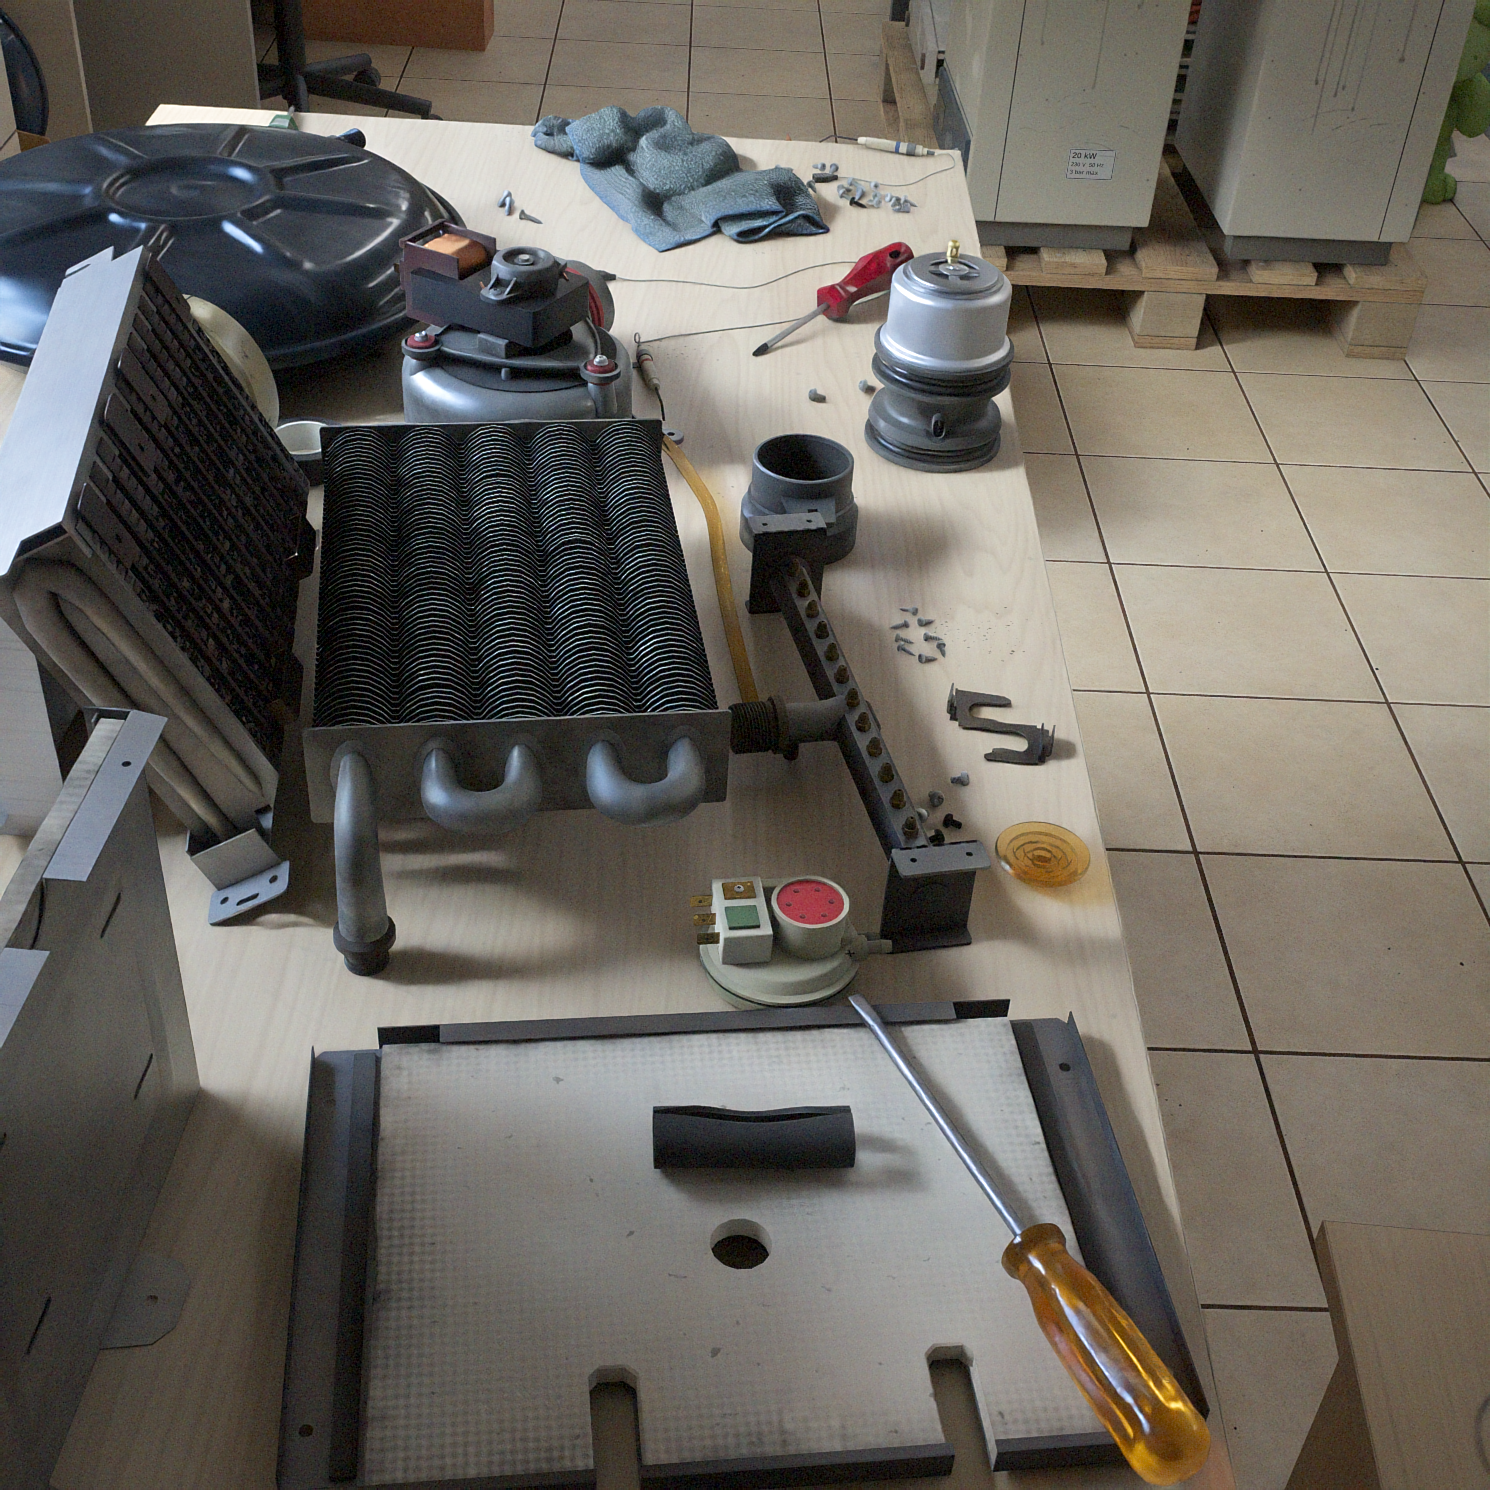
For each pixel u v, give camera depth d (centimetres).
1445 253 349.8
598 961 85.7
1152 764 222.9
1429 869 210.4
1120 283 304.4
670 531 96.5
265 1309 70.3
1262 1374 157.8
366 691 84.1
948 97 312.5
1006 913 89.6
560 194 156.2
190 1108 77.5
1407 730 230.9
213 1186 74.7
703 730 84.2
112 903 66.1
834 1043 80.4
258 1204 74.1
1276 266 304.7
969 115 296.7
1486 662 243.5
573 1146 75.3
